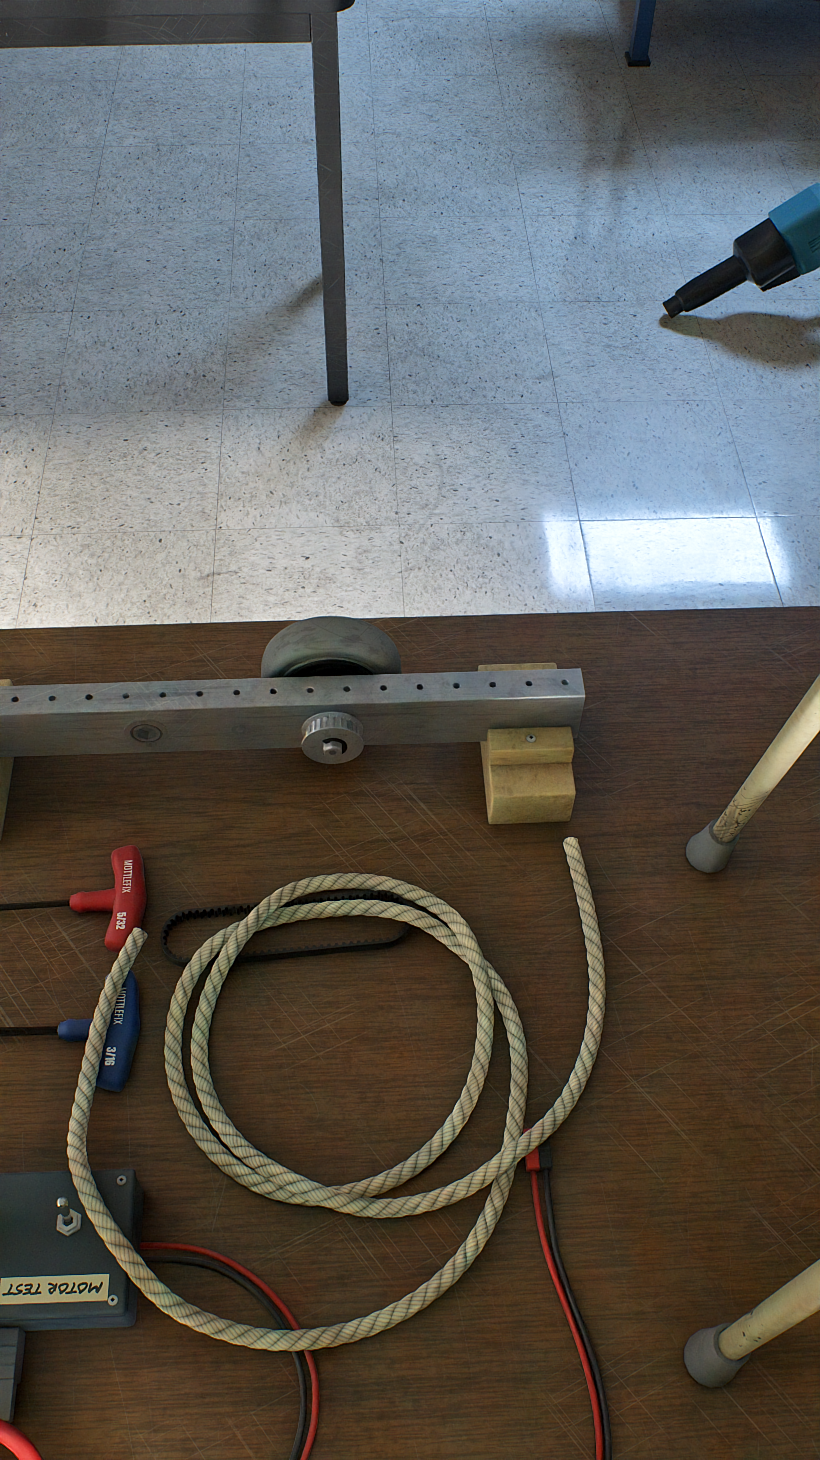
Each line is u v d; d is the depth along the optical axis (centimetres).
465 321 248.1
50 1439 69.0
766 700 100.3
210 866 90.7
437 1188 77.6
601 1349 72.3
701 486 221.7
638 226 268.8
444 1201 75.9
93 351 240.9
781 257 238.1
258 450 225.2
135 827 92.5
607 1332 72.9
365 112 294.7
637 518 216.8
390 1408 70.3
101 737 89.9
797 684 101.3
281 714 88.9
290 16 176.6
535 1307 73.6
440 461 224.3
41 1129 79.3
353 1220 76.4
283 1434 69.5
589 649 103.1
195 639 103.0
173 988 85.1
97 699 88.1
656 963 86.8
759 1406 70.6
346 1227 76.1
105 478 220.4
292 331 245.4
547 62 310.6
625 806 94.3
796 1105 81.0
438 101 298.3
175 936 87.4
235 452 224.8
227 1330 70.9
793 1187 77.9
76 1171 72.7
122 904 86.6
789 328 248.9
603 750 97.2
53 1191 73.1
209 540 212.0
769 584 208.3
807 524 216.7
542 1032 83.7
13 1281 70.1
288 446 225.9
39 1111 79.9
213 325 246.1
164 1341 72.2
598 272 258.6
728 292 255.5
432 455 225.2
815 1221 76.7
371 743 92.2
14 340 242.6
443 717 90.2
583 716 99.1
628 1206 77.1
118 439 226.3
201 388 234.9
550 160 283.7
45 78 302.5
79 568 207.8
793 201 236.9
